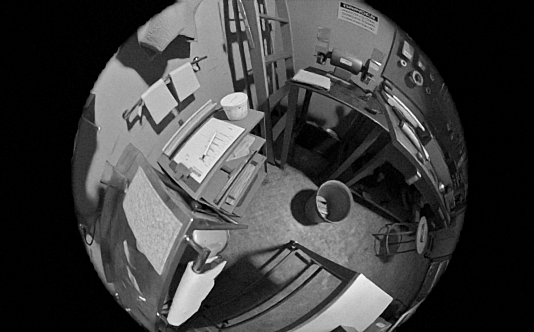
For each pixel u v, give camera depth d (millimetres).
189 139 465
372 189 921
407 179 375
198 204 951
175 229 186
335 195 928
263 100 646
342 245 905
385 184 933
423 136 280
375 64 235
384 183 942
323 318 110
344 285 163
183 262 441
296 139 957
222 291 721
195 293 151
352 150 1101
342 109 988
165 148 409
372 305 92
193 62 277
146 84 190
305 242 943
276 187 1153
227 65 507
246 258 887
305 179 1185
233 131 471
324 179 1183
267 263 870
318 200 1089
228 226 500
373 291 119
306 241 946
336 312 114
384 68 350
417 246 281
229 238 951
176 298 112
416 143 286
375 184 912
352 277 166
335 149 1000
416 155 285
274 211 1062
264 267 854
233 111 445
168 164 417
